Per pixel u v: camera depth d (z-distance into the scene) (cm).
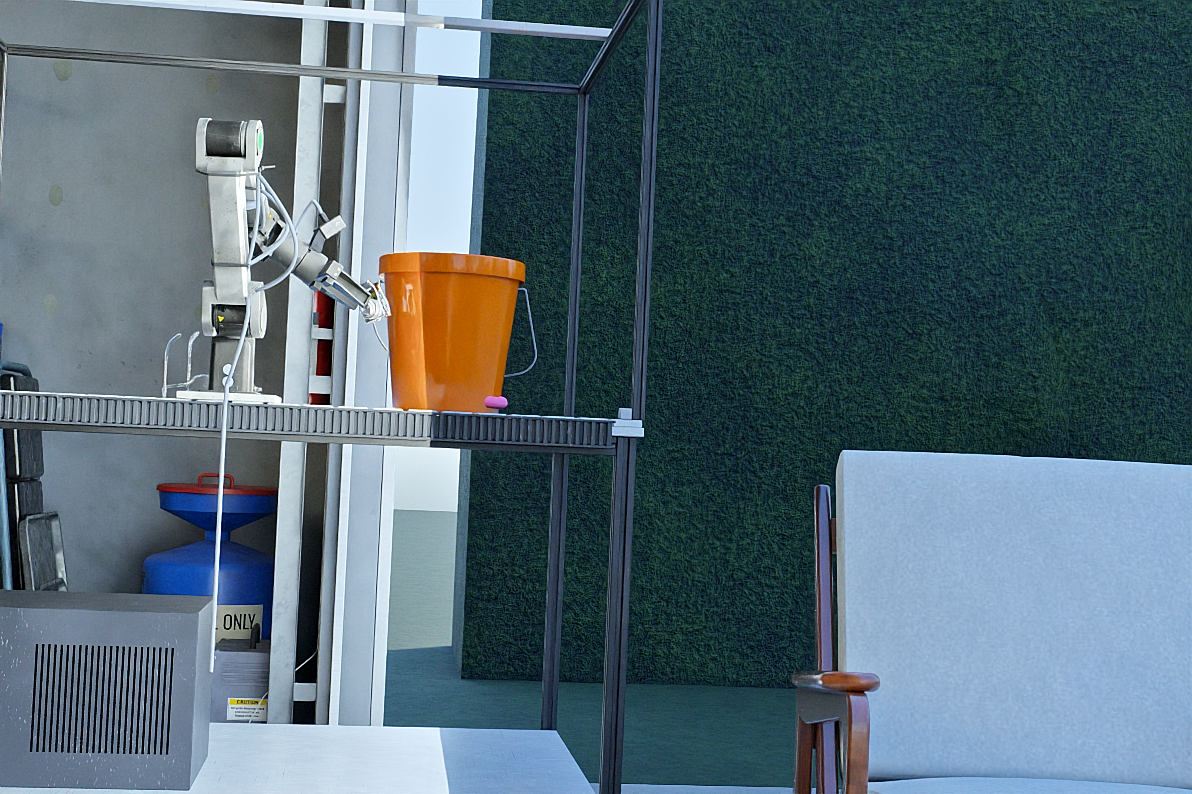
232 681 387.6
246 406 258.2
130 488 465.6
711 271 623.9
